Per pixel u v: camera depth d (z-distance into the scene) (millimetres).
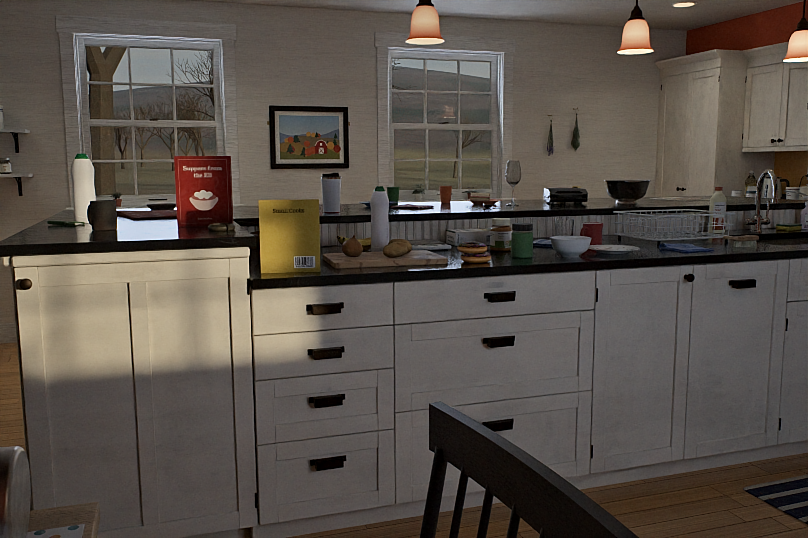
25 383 2089
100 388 2165
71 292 2106
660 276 2723
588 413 2702
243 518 2342
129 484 2228
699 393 2865
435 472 972
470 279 2483
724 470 3023
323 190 3265
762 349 2936
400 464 2491
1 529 873
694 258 2733
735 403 2929
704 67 6132
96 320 2137
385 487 2484
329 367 2367
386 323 2408
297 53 5650
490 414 2574
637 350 2747
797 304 2948
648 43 3671
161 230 2441
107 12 5202
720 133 6046
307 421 2371
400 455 2486
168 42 5431
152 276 2160
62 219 2962
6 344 5220
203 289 2221
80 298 2116
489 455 865
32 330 2077
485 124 6318
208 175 2578
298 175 5774
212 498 2314
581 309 2635
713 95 6064
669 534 2506
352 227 3137
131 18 5255
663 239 3094
